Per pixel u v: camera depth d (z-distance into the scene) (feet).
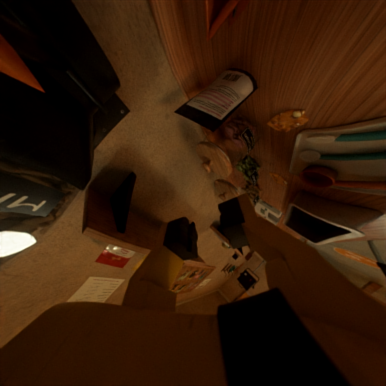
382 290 6.513
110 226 0.888
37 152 0.305
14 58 0.208
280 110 0.793
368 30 0.536
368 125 0.618
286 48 0.620
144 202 1.562
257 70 0.723
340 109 0.642
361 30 0.539
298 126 0.771
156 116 1.116
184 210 2.083
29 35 0.271
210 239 3.266
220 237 2.683
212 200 2.408
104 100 0.458
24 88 0.316
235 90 0.739
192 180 1.853
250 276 5.229
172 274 0.203
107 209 1.050
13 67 0.208
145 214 1.663
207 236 3.067
